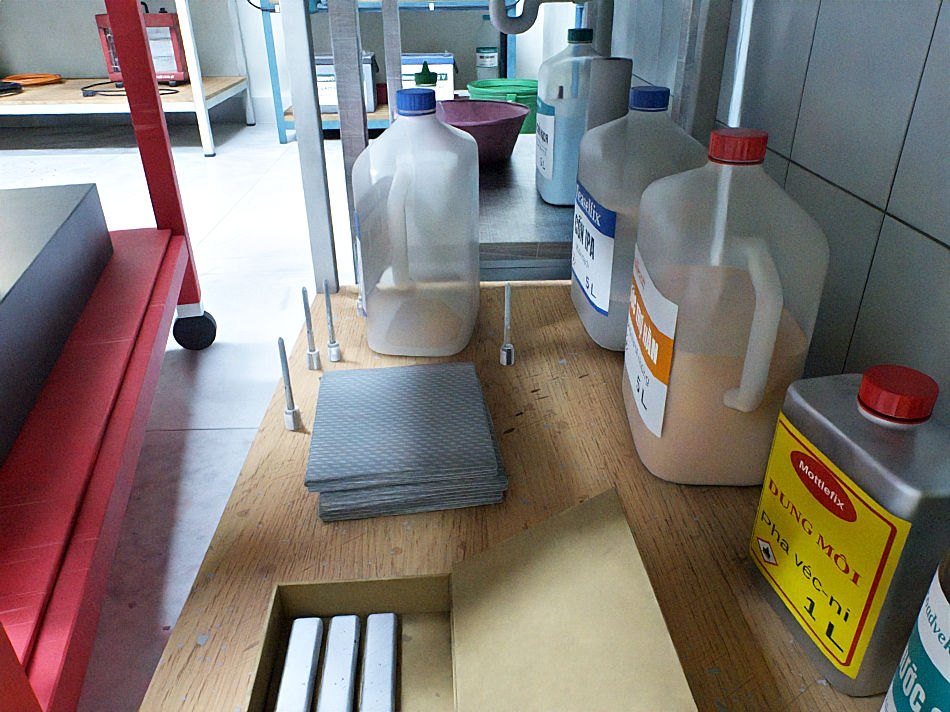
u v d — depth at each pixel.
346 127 1.001
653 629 0.359
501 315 0.927
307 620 0.473
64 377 0.696
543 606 0.408
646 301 0.608
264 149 2.631
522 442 0.675
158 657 0.667
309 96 0.875
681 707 0.320
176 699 0.439
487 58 2.879
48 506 0.525
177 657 0.466
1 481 0.552
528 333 0.880
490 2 1.477
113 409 0.663
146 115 1.025
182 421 1.023
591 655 0.366
